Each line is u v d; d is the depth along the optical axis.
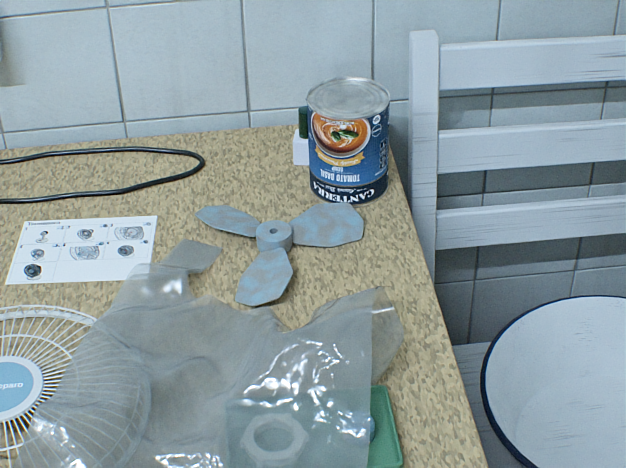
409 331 0.900
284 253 0.969
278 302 0.936
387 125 1.023
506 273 1.398
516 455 1.019
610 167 1.302
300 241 0.996
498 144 1.169
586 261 1.402
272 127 1.188
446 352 0.877
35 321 0.919
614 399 1.202
